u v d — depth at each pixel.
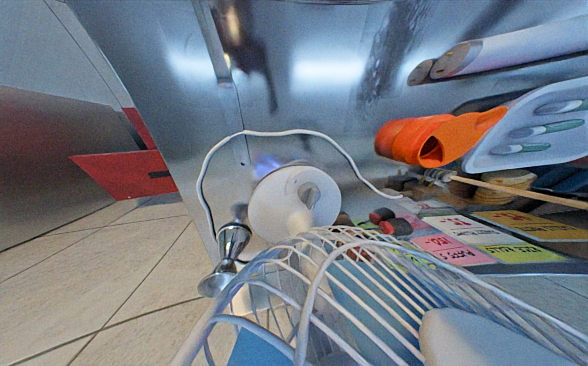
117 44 0.118
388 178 0.229
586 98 0.198
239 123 0.150
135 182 0.495
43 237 0.472
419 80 0.167
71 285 0.329
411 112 0.183
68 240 0.450
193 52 0.124
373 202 0.250
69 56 0.694
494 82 0.184
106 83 0.737
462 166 0.211
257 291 0.265
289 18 0.125
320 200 0.191
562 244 0.291
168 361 0.216
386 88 0.164
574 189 0.280
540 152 0.236
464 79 0.176
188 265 0.337
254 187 0.195
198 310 0.259
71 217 0.522
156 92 0.132
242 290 0.268
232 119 0.147
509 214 0.288
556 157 0.225
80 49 0.688
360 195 0.237
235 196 0.197
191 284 0.298
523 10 0.158
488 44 0.142
